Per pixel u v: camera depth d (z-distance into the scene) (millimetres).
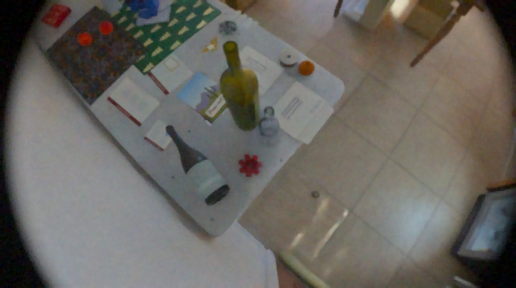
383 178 1452
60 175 351
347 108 1595
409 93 1621
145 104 814
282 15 1842
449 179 1437
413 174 1454
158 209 601
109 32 902
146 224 469
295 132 769
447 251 1307
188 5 947
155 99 818
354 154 1501
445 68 1682
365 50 1732
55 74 877
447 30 1254
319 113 788
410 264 1297
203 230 752
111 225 360
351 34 1777
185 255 486
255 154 754
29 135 354
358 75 1669
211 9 936
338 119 1573
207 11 933
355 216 1390
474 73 1670
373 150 1506
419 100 1604
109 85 842
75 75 863
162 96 822
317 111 789
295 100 803
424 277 1270
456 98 1606
